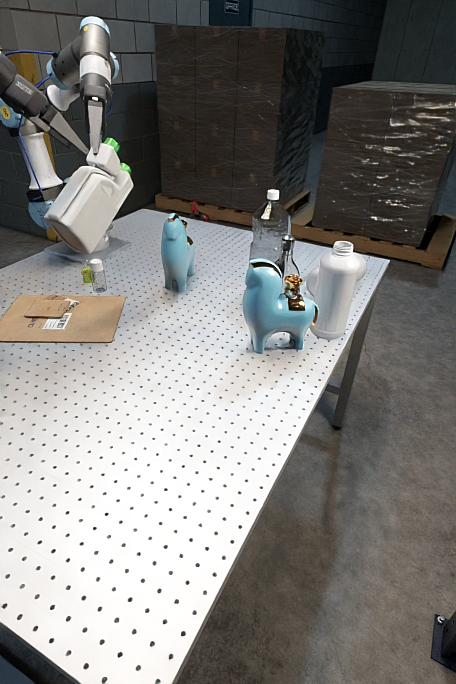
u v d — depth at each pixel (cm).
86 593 53.6
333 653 115.2
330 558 135.9
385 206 319.3
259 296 87.7
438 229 353.7
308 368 92.3
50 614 51.7
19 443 72.9
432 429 183.7
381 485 159.2
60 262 132.6
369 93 290.8
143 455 71.5
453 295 285.7
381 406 194.5
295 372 91.5
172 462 70.5
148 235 153.6
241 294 119.1
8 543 58.6
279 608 123.6
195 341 99.5
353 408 192.8
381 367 218.4
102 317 106.2
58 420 77.6
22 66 274.5
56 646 49.0
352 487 158.0
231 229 161.3
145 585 54.6
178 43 337.7
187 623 51.2
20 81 71.8
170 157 388.5
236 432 76.4
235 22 469.6
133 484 66.8
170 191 406.0
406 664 113.9
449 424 186.5
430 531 144.8
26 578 55.0
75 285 120.5
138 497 64.9
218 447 73.4
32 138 111.9
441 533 144.4
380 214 323.7
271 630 119.0
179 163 387.2
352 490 157.0
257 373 90.4
